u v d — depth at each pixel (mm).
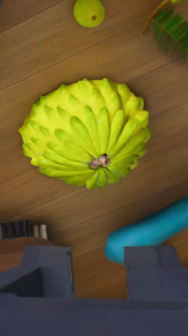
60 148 312
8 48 307
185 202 366
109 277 446
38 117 323
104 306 86
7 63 313
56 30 303
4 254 362
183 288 108
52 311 85
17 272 121
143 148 320
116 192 385
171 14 289
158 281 118
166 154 367
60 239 412
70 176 326
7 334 79
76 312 84
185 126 353
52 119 316
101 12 271
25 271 121
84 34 306
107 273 442
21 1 290
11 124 341
